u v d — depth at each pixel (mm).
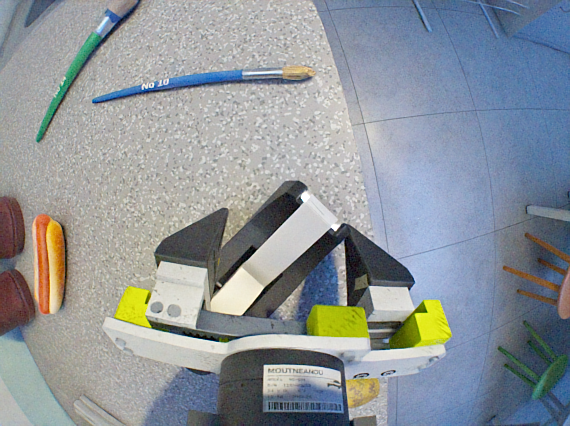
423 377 1159
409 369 114
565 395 1105
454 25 926
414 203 1063
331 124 192
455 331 1114
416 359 104
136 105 202
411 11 942
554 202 979
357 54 1003
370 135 1045
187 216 209
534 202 997
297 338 89
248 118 196
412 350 104
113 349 237
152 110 201
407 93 1007
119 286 224
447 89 984
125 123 204
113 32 194
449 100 990
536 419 1160
